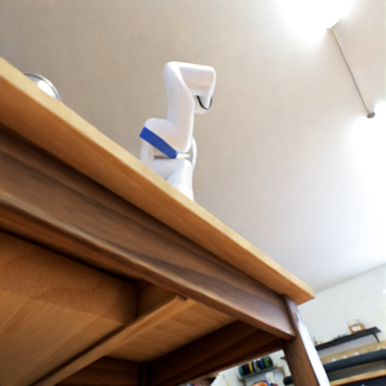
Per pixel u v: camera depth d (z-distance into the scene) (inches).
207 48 66.18
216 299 18.86
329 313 158.13
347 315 150.72
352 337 140.10
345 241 130.68
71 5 58.36
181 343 37.72
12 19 59.44
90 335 21.52
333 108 80.37
